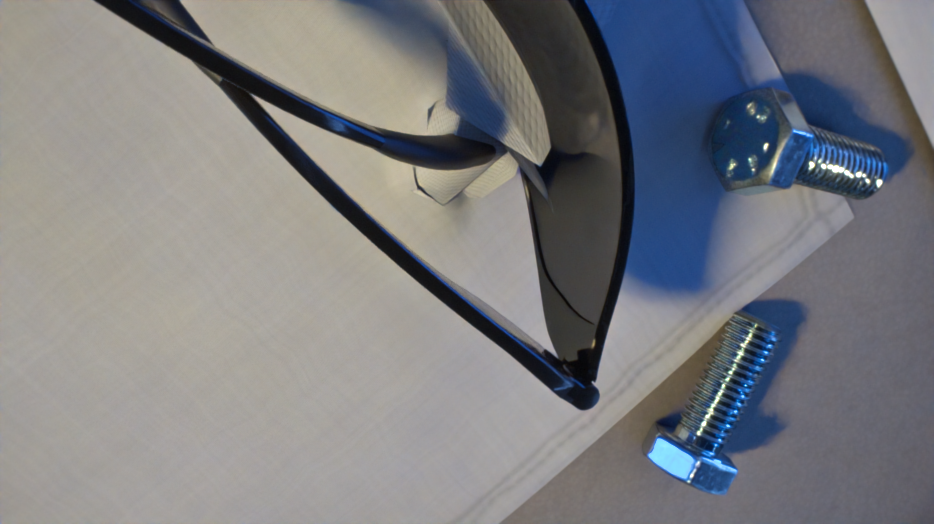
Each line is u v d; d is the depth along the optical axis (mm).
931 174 264
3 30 186
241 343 222
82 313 209
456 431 247
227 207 211
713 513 284
